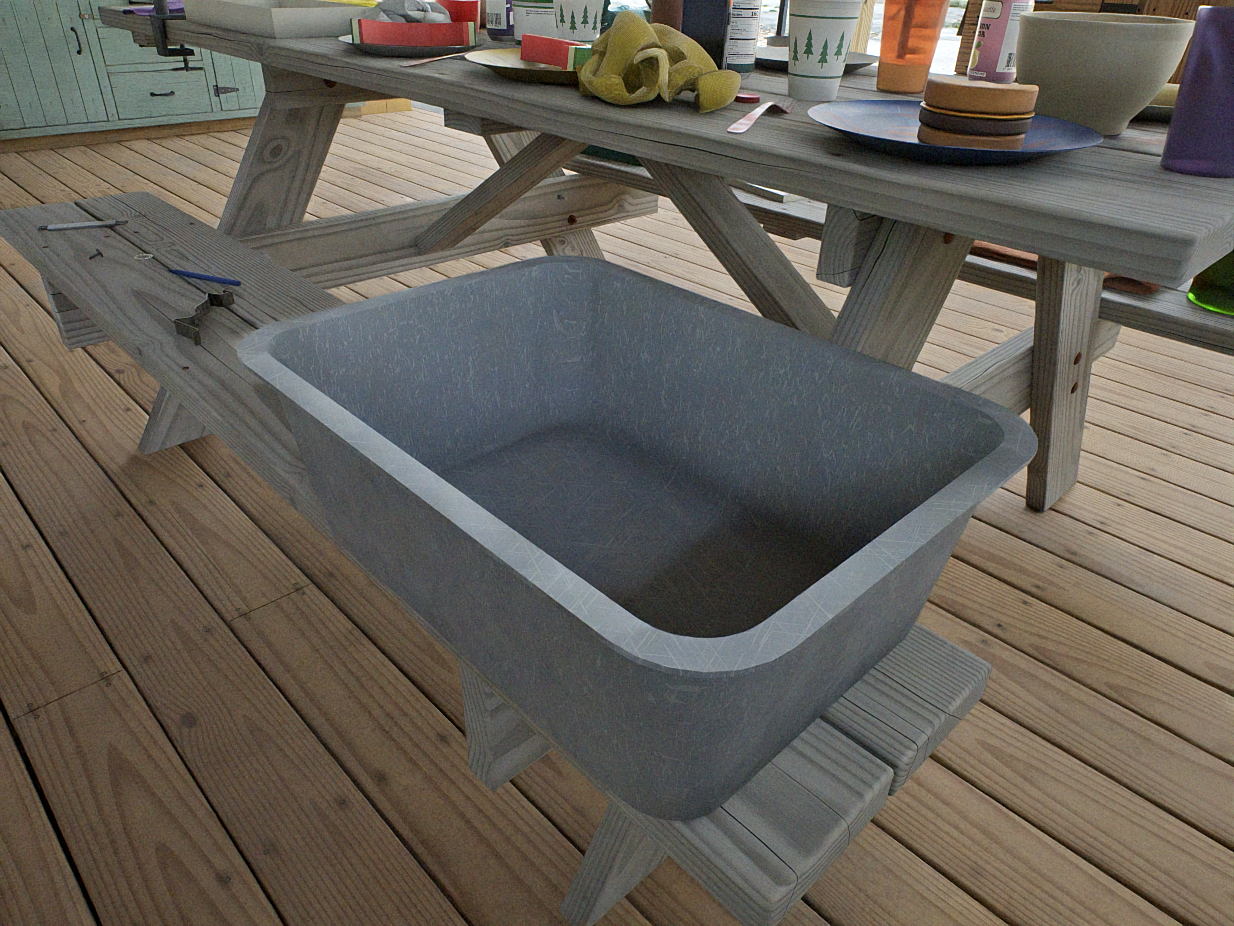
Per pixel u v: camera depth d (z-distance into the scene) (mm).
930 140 769
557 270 876
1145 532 1575
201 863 951
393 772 1064
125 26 1845
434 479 511
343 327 734
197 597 1333
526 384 898
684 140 837
